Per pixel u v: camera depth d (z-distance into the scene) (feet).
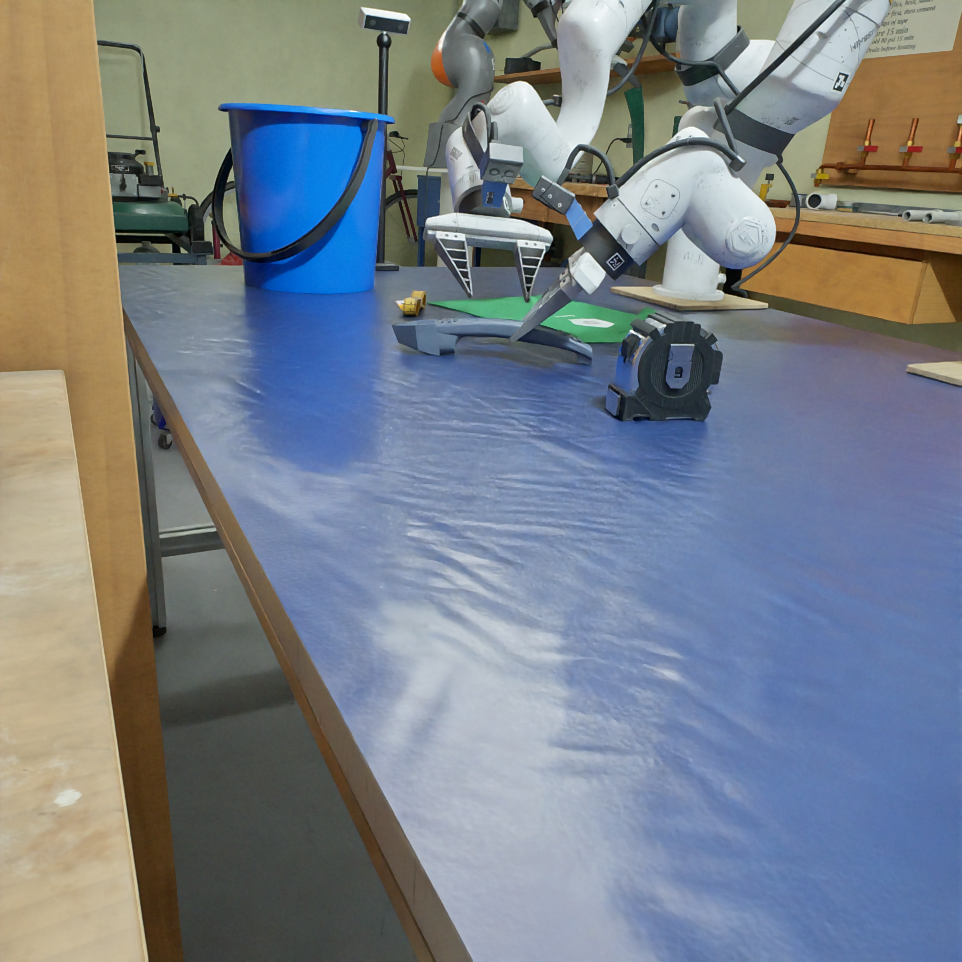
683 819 0.916
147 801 2.287
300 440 2.048
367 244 4.320
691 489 1.896
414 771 0.962
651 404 2.391
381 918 3.577
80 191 1.702
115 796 0.631
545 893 0.811
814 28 2.438
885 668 1.234
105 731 0.699
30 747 0.675
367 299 4.166
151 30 14.974
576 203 2.827
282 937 3.461
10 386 1.641
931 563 1.597
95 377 1.841
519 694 1.115
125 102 15.184
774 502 1.852
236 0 15.413
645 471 1.993
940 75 8.256
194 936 3.439
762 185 9.144
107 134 13.800
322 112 3.842
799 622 1.348
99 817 0.610
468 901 0.796
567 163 2.834
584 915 0.790
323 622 1.256
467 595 1.363
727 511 1.783
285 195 4.019
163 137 15.661
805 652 1.262
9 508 1.105
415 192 17.093
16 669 0.773
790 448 2.242
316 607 1.296
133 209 12.077
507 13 15.081
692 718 1.089
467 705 1.085
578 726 1.059
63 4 1.581
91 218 1.728
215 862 3.802
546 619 1.306
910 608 1.418
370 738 1.011
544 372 2.903
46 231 1.700
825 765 1.017
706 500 1.837
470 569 1.451
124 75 15.029
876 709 1.134
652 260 12.595
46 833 0.593
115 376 1.859
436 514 1.669
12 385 1.648
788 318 4.454
